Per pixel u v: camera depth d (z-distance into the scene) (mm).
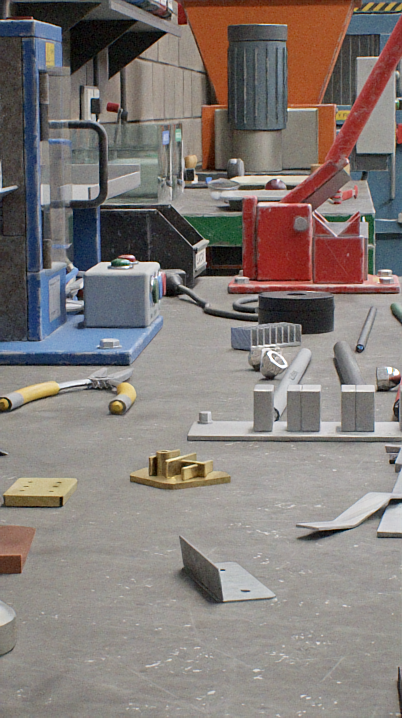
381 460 1068
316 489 989
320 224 2018
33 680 662
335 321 1760
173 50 6977
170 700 639
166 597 773
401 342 1600
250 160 5221
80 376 1412
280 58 5196
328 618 739
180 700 638
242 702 636
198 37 5466
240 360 1494
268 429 1143
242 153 5231
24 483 980
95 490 990
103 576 808
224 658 687
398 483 987
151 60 6224
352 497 968
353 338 1630
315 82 5482
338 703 634
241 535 884
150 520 917
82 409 1257
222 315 1799
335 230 2062
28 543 864
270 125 5200
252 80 5177
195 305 1912
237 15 5437
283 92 5224
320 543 866
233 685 655
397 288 2011
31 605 762
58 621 738
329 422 1174
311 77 5478
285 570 816
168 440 1138
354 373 1320
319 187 2054
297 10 5419
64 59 4272
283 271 2058
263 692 646
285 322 1660
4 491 990
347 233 2017
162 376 1409
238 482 1009
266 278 2061
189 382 1377
